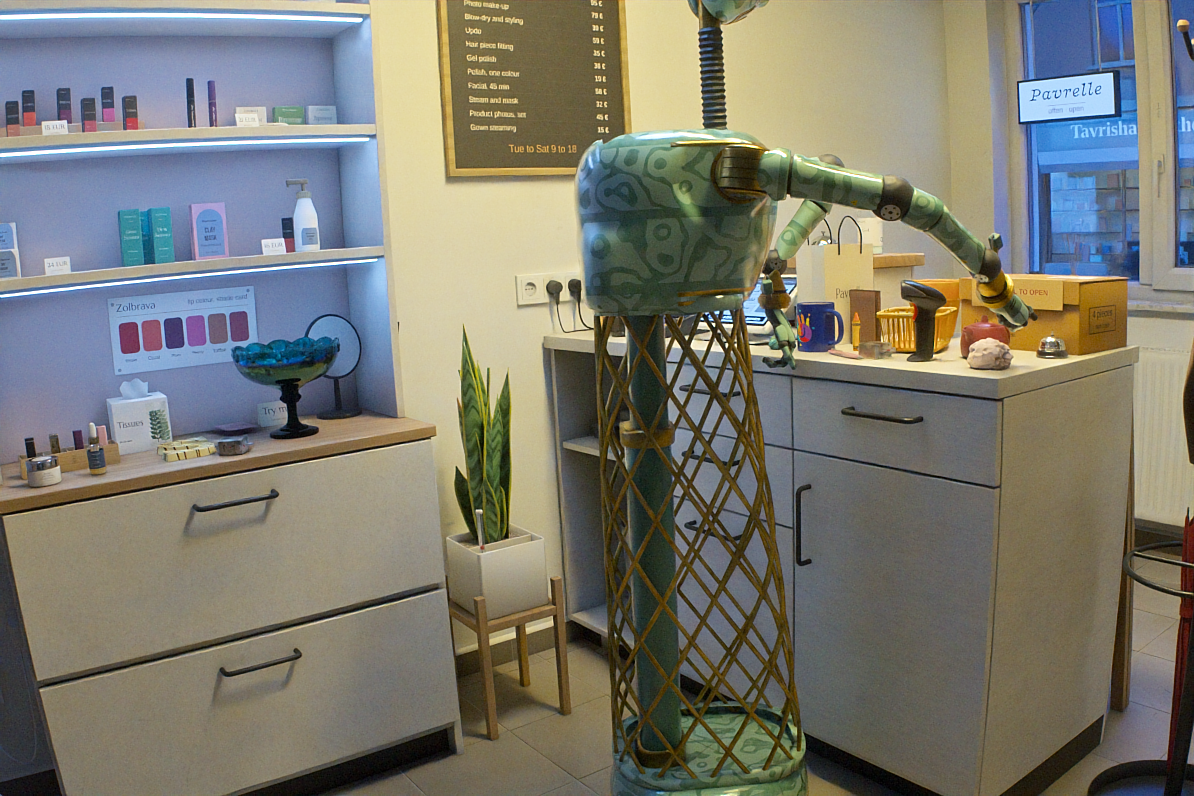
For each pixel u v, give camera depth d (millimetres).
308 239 2091
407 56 2338
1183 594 1469
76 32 1814
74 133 1678
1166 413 3030
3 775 1933
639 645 1688
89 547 1658
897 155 3518
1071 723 1913
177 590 1768
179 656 1786
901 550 1771
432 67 2383
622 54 2703
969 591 1655
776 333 1873
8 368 1860
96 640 1680
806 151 3221
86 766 1684
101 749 1700
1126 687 2157
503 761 2184
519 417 2671
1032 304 1833
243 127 1877
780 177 1431
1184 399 1437
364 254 2075
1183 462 3004
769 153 1437
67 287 1726
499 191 2547
